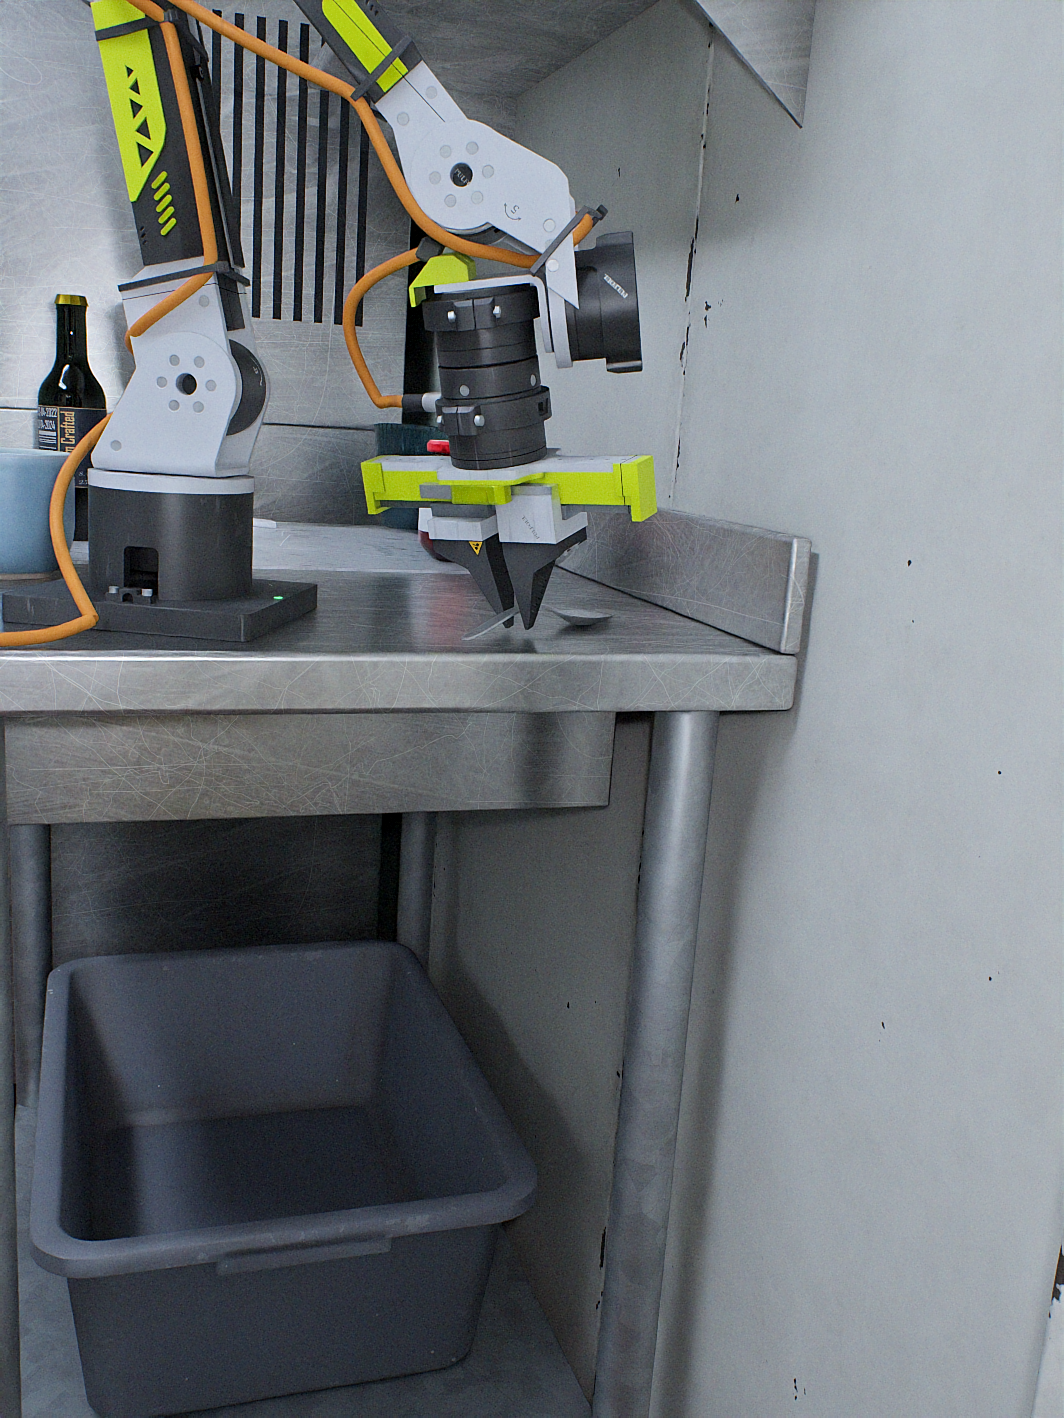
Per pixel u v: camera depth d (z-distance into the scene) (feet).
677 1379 3.191
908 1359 2.278
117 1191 4.179
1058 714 1.910
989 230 2.048
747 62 2.520
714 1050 2.985
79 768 2.768
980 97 2.066
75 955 5.306
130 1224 4.018
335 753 2.934
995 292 2.036
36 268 4.684
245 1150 4.453
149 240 2.306
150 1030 4.566
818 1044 2.554
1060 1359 1.473
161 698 2.203
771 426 2.711
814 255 2.544
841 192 2.451
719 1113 2.963
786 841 2.666
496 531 2.535
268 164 4.840
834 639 2.487
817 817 2.551
